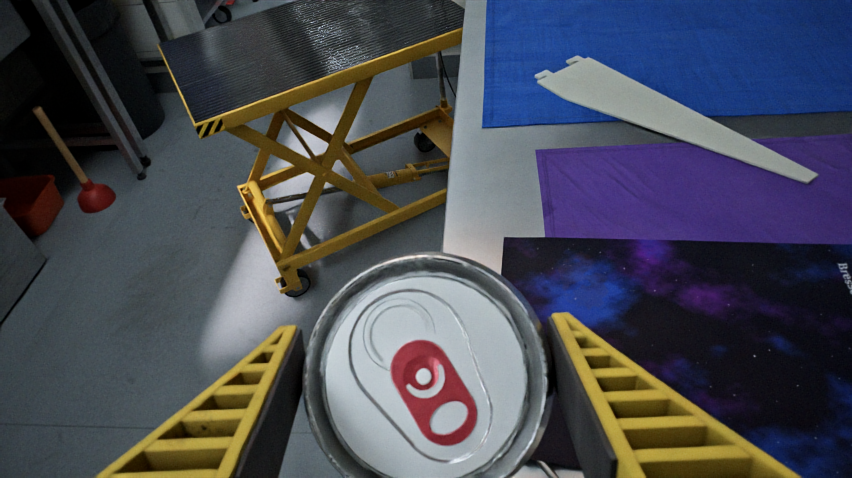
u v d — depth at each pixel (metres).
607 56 0.747
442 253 0.140
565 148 0.627
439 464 0.126
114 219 2.073
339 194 2.034
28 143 2.145
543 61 0.756
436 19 1.470
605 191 0.573
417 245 1.820
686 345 0.443
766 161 0.571
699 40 0.750
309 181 2.103
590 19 0.816
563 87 0.701
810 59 0.692
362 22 1.503
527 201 0.576
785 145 0.591
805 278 0.475
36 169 2.350
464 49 0.803
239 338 1.641
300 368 0.138
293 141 2.290
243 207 1.945
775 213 0.528
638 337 0.453
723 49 0.728
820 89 0.650
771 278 0.478
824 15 0.760
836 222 0.513
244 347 1.617
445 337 0.132
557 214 0.558
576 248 0.524
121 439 1.460
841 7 0.769
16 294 1.822
